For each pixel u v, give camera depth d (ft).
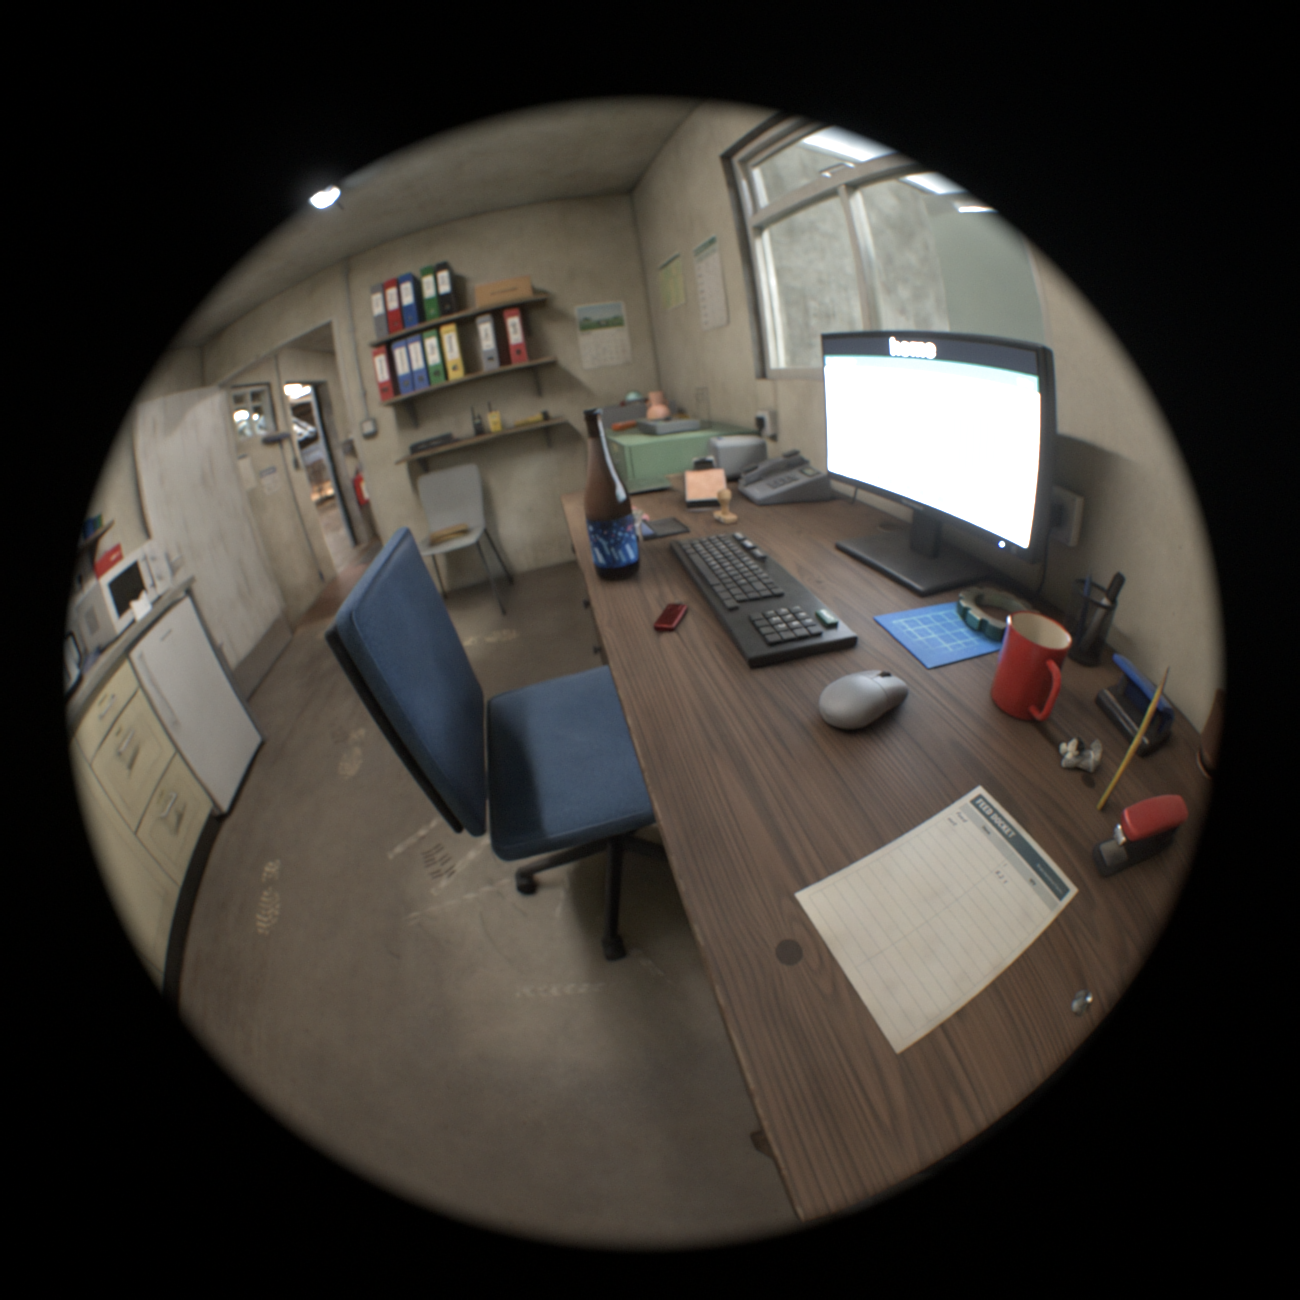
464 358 7.231
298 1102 1.715
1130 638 1.427
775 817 1.237
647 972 3.025
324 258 4.608
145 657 3.216
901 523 3.079
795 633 1.864
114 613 2.905
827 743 1.436
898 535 2.751
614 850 3.556
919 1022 0.686
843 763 1.356
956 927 0.846
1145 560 1.218
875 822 1.160
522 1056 2.493
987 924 0.822
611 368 7.999
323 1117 1.682
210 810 4.358
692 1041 2.533
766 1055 0.718
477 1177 1.573
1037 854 0.922
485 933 3.382
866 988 0.793
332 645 1.639
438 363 6.443
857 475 2.660
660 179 4.470
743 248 3.766
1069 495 1.555
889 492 2.439
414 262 5.748
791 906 1.008
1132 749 0.804
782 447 4.685
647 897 3.572
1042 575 1.850
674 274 5.695
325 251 4.328
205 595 5.974
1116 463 1.215
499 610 8.436
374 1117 1.856
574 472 9.013
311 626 9.604
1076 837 0.912
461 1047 2.526
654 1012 2.752
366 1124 1.773
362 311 6.024
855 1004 0.770
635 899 3.569
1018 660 1.269
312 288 5.251
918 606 2.068
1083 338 1.009
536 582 9.294
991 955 0.753
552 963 3.141
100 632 2.808
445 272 5.537
